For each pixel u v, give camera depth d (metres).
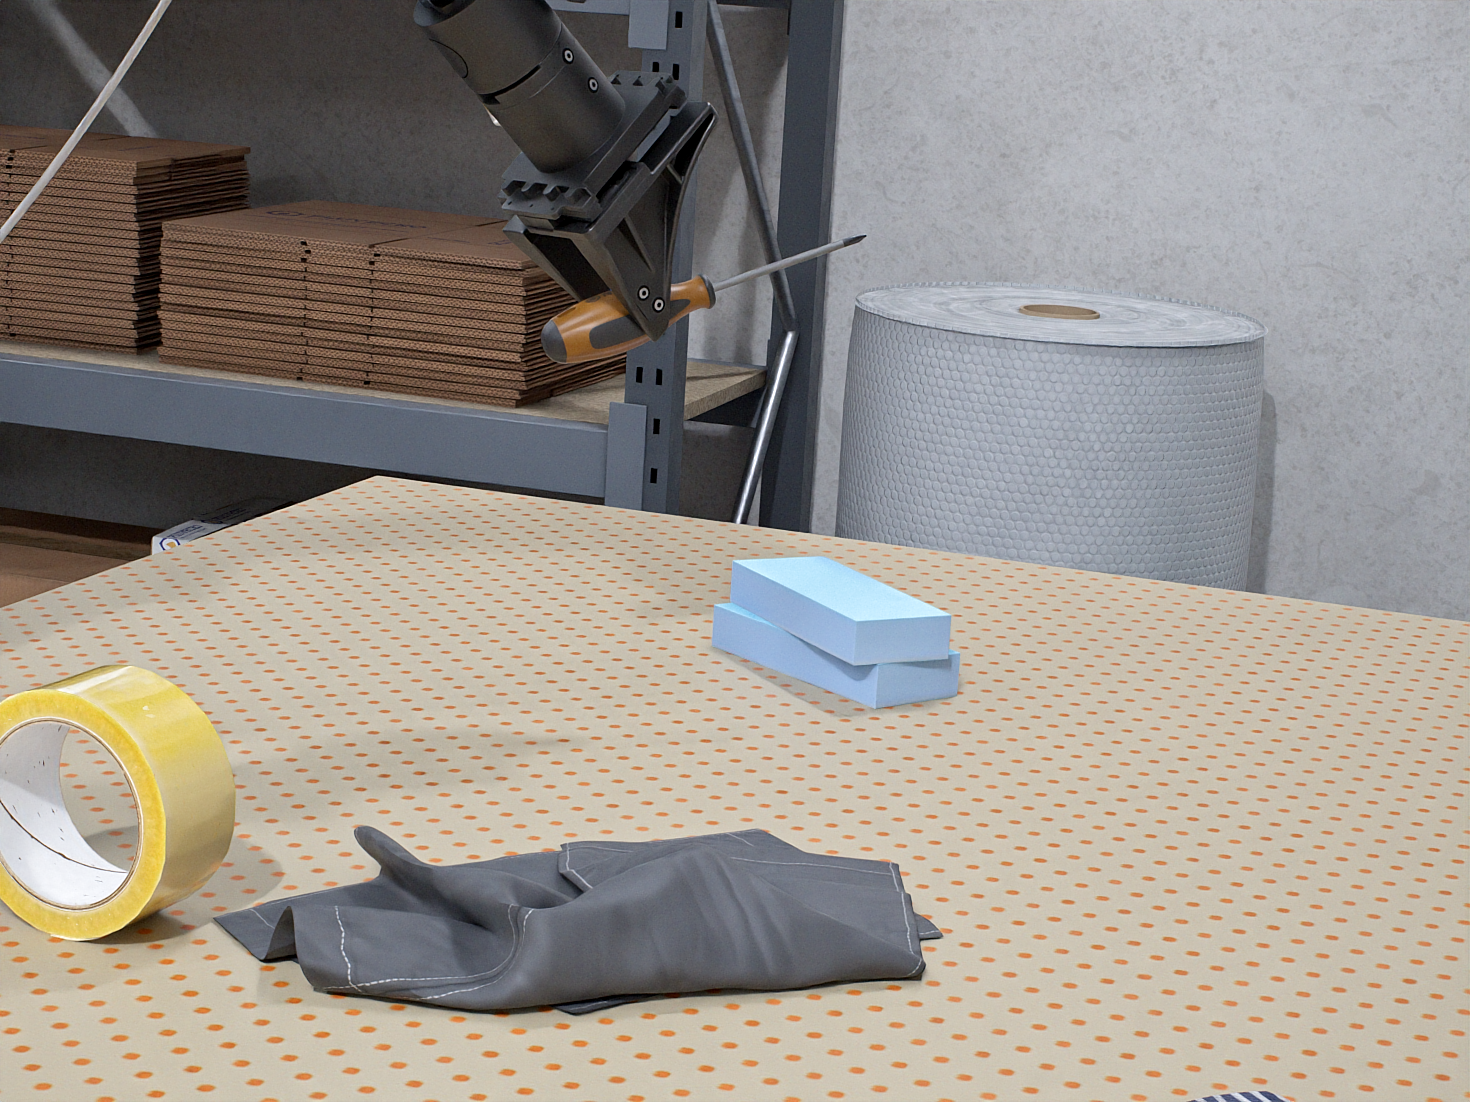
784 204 3.337
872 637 1.608
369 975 1.146
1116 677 1.718
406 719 1.543
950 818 1.431
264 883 1.279
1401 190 3.186
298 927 1.153
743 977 1.175
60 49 3.670
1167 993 1.214
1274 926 1.304
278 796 1.401
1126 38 3.249
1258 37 3.204
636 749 1.514
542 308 3.045
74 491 3.784
